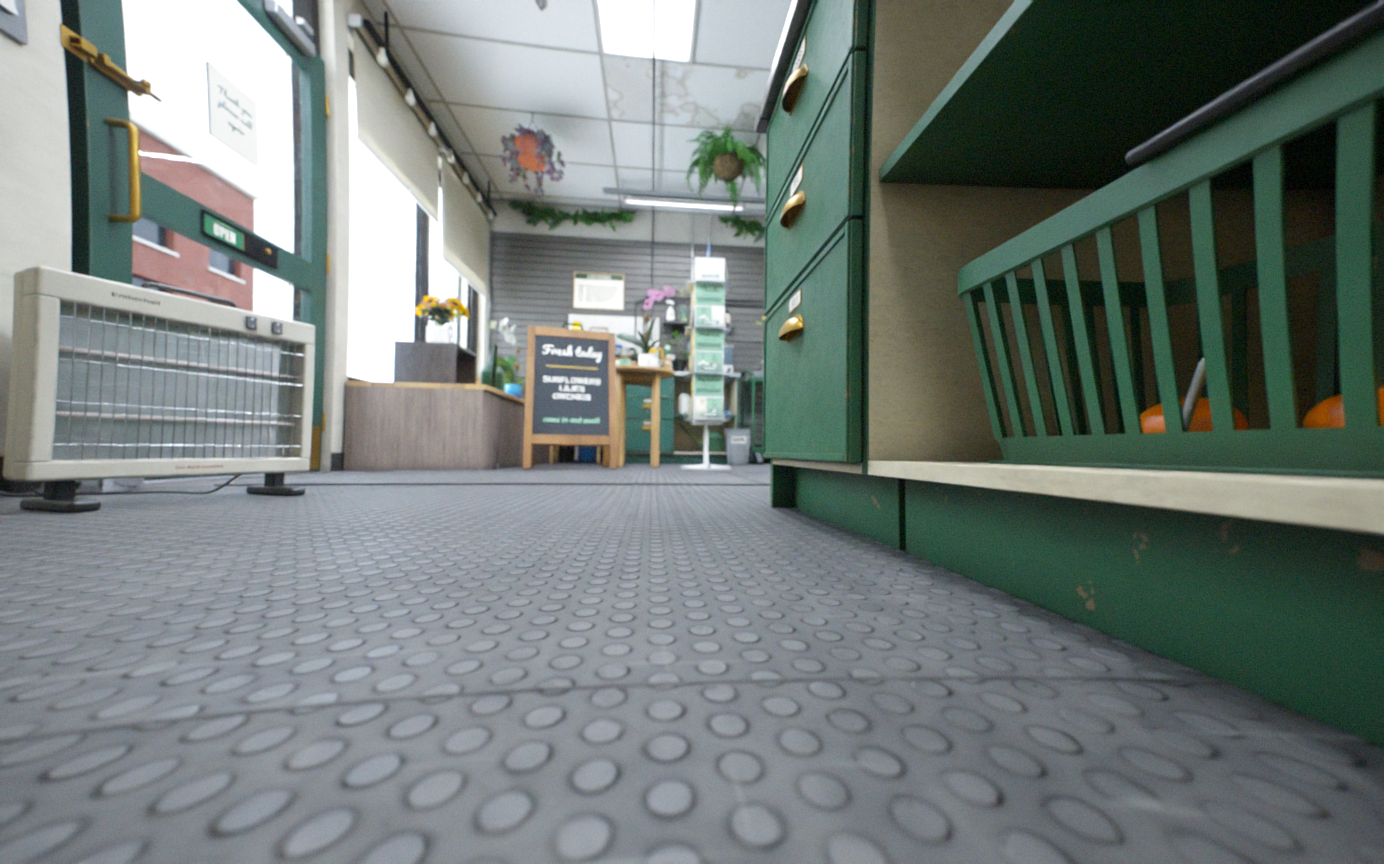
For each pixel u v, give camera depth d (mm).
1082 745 223
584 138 4086
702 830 166
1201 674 304
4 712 260
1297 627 266
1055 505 401
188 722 239
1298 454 306
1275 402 312
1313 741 243
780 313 982
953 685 271
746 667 285
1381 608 242
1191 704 267
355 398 2714
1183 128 334
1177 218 674
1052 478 342
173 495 1322
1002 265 488
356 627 350
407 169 3371
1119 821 181
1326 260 495
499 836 164
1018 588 439
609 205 5157
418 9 3009
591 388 3126
